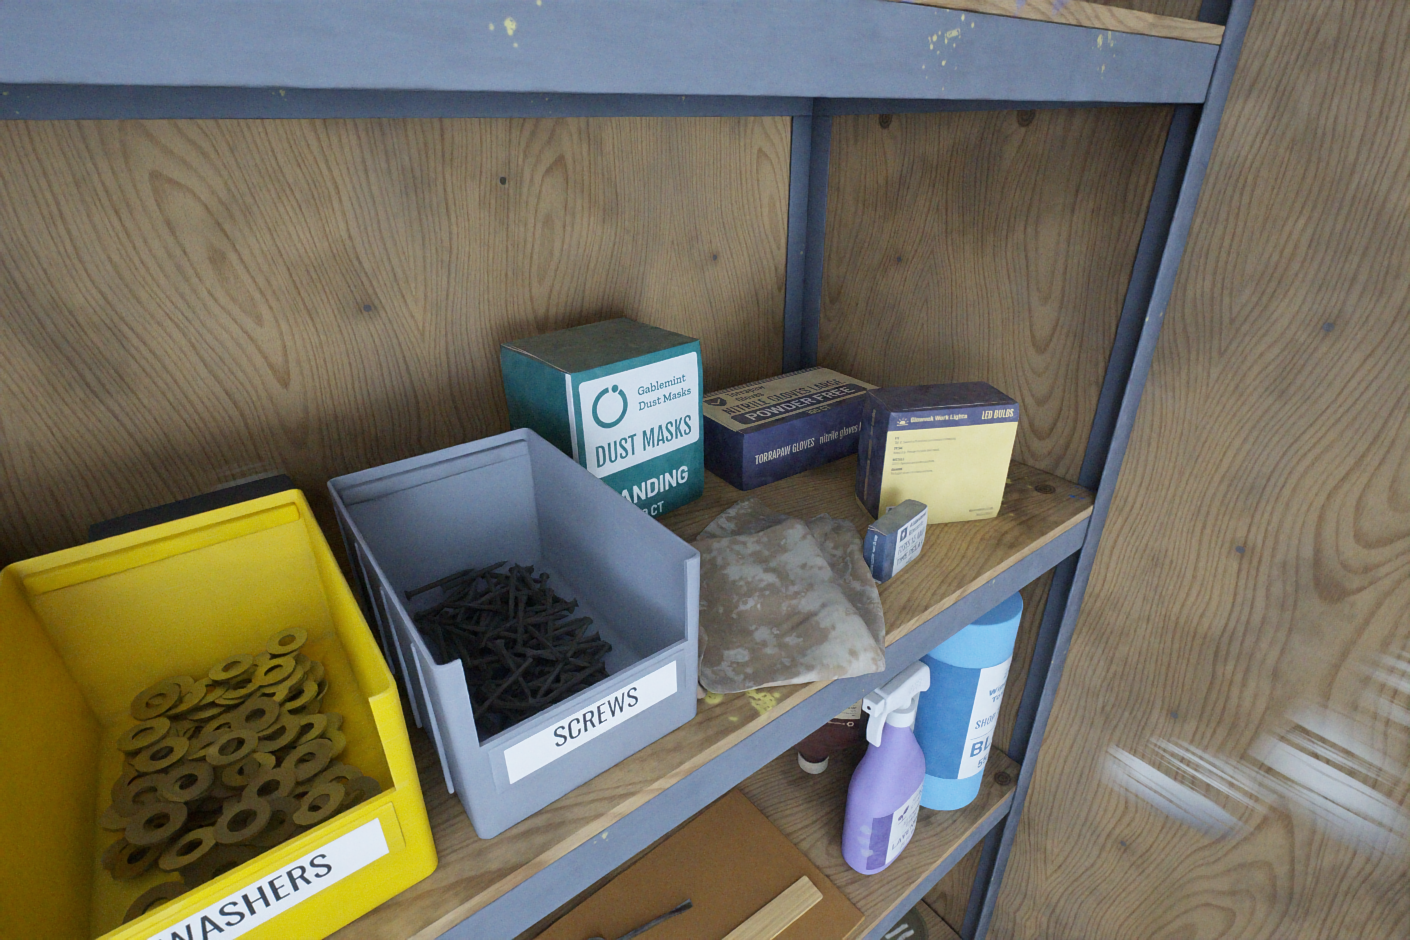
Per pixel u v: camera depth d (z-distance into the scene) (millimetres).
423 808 328
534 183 679
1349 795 598
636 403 595
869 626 504
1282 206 525
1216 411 598
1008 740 885
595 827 375
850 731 810
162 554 418
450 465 511
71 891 315
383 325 640
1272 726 632
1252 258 549
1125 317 631
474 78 212
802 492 703
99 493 554
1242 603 624
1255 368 567
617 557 469
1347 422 530
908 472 612
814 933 691
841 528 619
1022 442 754
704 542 584
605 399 572
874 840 717
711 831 793
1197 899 738
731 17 257
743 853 769
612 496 450
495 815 356
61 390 518
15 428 510
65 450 532
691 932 694
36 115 456
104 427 541
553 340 630
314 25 184
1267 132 521
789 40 276
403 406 677
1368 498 533
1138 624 706
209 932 278
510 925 360
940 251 769
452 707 314
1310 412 546
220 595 451
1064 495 689
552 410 580
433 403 694
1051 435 725
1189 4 536
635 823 396
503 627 468
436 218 636
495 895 345
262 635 475
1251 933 701
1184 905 752
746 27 262
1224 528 618
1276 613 604
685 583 383
